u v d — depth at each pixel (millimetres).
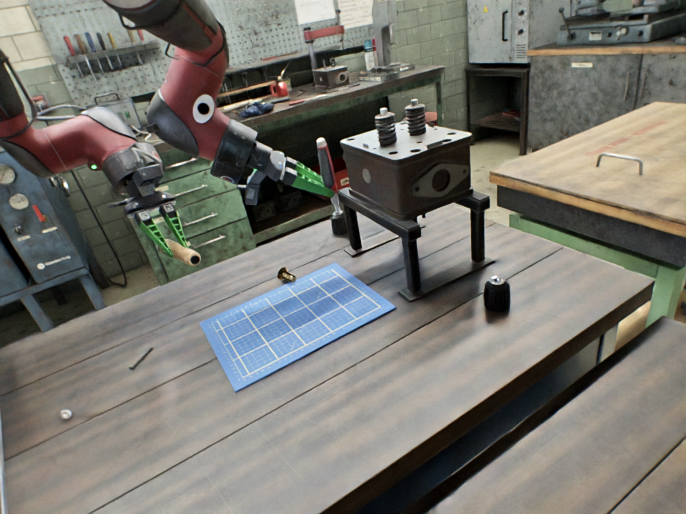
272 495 502
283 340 738
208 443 581
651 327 715
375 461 518
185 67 707
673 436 548
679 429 555
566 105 3248
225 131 750
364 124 3645
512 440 580
